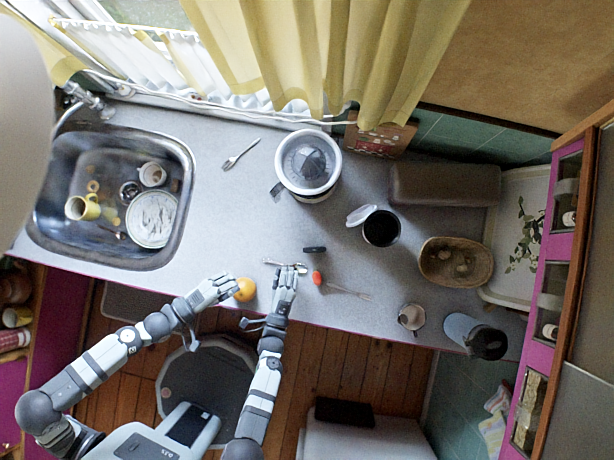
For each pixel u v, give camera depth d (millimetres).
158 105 1096
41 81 269
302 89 684
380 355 1853
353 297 1070
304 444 1492
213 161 1101
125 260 1076
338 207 1090
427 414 1754
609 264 465
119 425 1822
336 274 1076
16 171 258
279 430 1824
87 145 1212
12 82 261
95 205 1206
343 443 1465
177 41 757
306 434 1555
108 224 1232
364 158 1102
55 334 1574
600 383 413
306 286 1073
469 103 761
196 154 1103
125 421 1824
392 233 988
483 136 900
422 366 1849
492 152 996
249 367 1610
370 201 1092
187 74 926
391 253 1080
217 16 471
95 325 1863
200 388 1602
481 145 964
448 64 634
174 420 1397
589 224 525
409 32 434
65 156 1177
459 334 917
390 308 1068
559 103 670
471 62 611
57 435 710
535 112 730
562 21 456
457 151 1048
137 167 1247
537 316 640
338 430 1577
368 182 1096
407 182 984
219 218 1088
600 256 490
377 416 1785
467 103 763
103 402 1832
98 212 1220
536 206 949
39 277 1415
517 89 661
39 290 1411
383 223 1054
